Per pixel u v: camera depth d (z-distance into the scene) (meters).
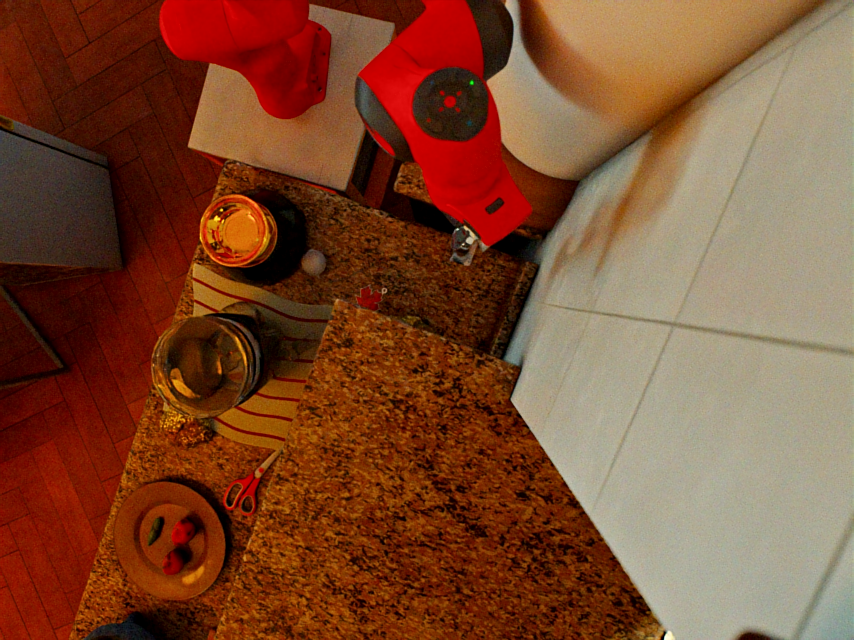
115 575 1.262
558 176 0.906
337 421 0.858
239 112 1.270
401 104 0.528
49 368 2.286
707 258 0.366
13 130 1.682
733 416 0.276
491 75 0.582
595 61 0.513
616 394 0.430
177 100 2.119
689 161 0.463
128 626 1.166
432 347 0.824
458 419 0.823
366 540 0.859
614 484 0.376
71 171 1.937
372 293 1.115
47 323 2.276
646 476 0.338
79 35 2.180
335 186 1.238
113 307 2.217
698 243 0.388
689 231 0.410
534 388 0.691
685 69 0.460
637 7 0.411
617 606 0.795
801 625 0.194
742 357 0.287
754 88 0.392
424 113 0.498
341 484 0.862
